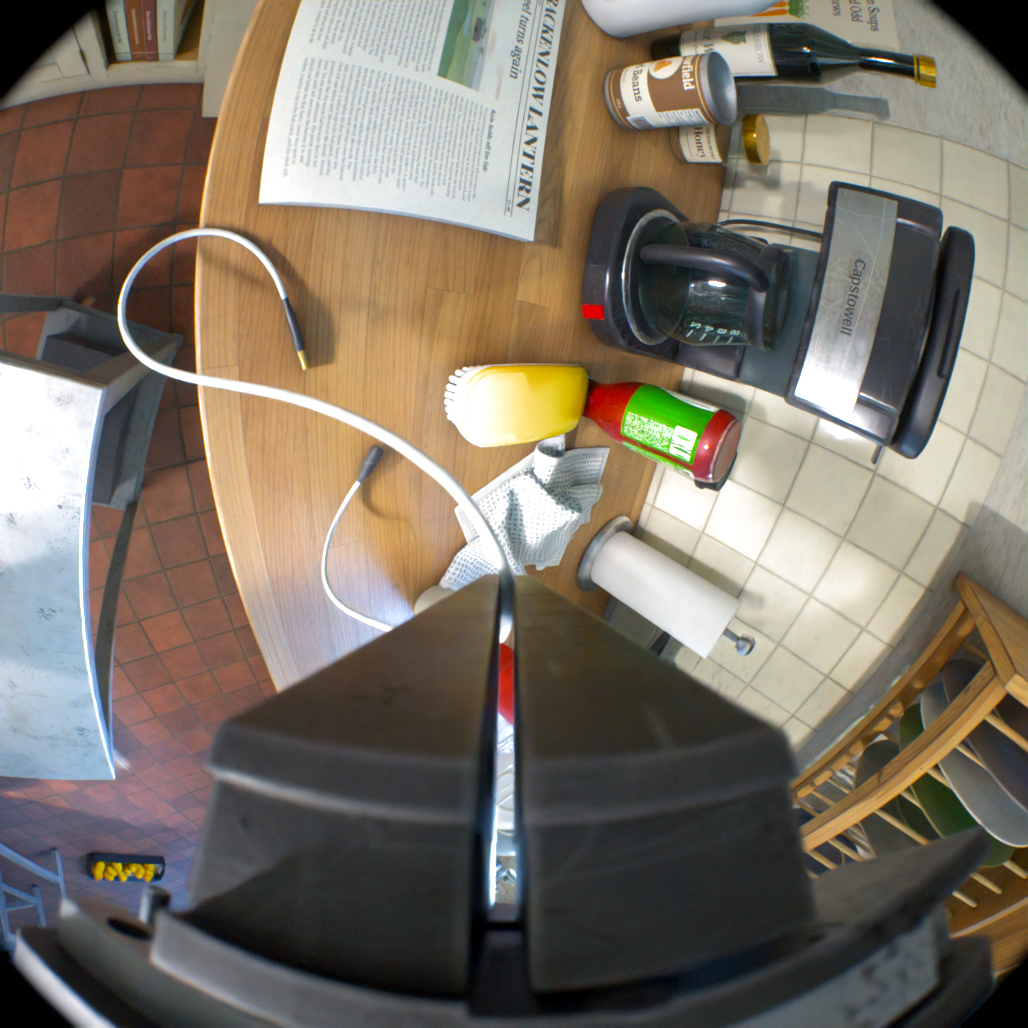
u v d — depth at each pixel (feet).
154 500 2.498
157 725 3.142
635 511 2.117
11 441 0.329
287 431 0.702
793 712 1.633
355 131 0.432
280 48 0.243
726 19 0.554
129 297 1.638
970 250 0.276
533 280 0.928
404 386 0.847
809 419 1.365
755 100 0.913
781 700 1.685
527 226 0.779
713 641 1.508
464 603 0.258
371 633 1.147
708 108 0.554
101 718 0.708
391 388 0.826
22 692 0.425
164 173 1.282
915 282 0.406
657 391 1.002
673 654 2.200
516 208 0.735
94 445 0.523
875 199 0.388
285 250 0.515
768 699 1.747
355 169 0.483
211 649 3.475
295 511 0.797
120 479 1.902
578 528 1.741
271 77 0.279
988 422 0.729
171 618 2.987
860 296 0.512
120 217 1.236
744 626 1.813
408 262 0.691
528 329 1.007
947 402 0.861
